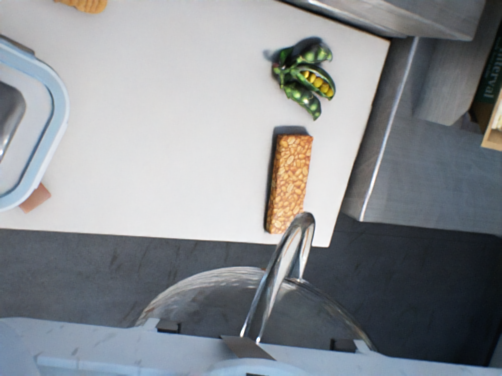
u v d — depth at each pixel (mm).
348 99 644
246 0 541
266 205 633
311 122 628
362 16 574
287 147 604
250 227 631
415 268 2230
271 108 595
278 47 575
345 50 620
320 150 647
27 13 449
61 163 500
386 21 566
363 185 689
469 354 2578
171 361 170
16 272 1414
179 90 535
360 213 690
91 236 1486
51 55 468
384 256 2112
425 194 738
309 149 620
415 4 501
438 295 2368
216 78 551
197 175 575
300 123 620
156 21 503
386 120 668
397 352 2349
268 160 614
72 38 472
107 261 1533
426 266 2262
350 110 651
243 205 616
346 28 611
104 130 511
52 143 412
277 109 599
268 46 569
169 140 547
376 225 2035
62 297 1500
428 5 509
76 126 497
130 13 489
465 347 2598
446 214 774
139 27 497
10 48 378
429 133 705
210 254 1701
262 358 152
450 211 776
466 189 779
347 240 1983
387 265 2137
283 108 602
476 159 769
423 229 2178
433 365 190
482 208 812
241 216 620
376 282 2136
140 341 185
